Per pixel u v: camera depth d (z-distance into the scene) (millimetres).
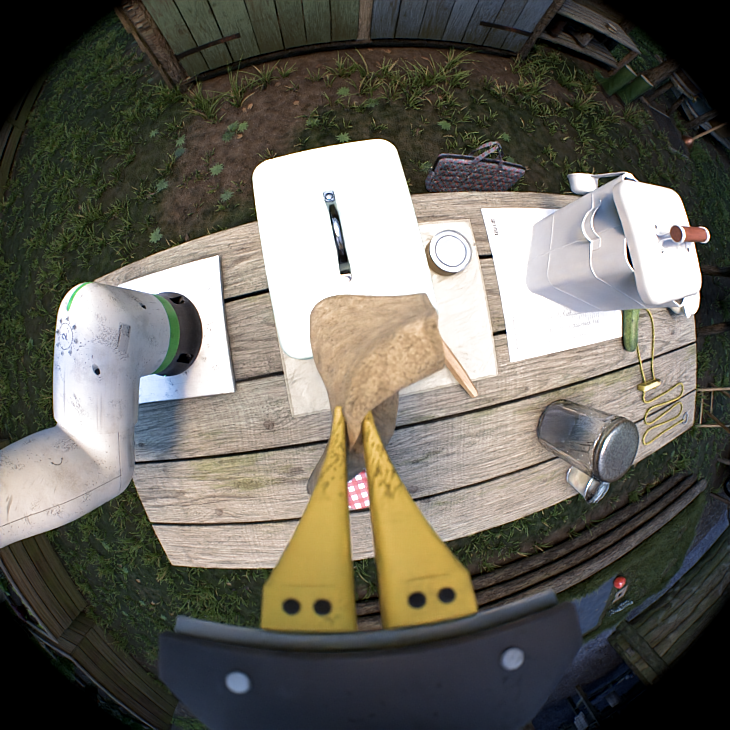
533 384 548
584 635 1146
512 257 524
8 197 1014
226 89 1106
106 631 1340
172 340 414
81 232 1084
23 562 900
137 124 1085
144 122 1088
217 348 503
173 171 1143
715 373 1419
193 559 550
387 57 1129
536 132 1204
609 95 1148
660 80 772
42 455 202
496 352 539
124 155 1104
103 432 283
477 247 520
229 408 524
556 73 1159
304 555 71
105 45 902
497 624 56
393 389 119
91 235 1123
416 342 115
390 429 162
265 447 533
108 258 1162
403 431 543
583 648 1672
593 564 1109
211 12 589
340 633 57
